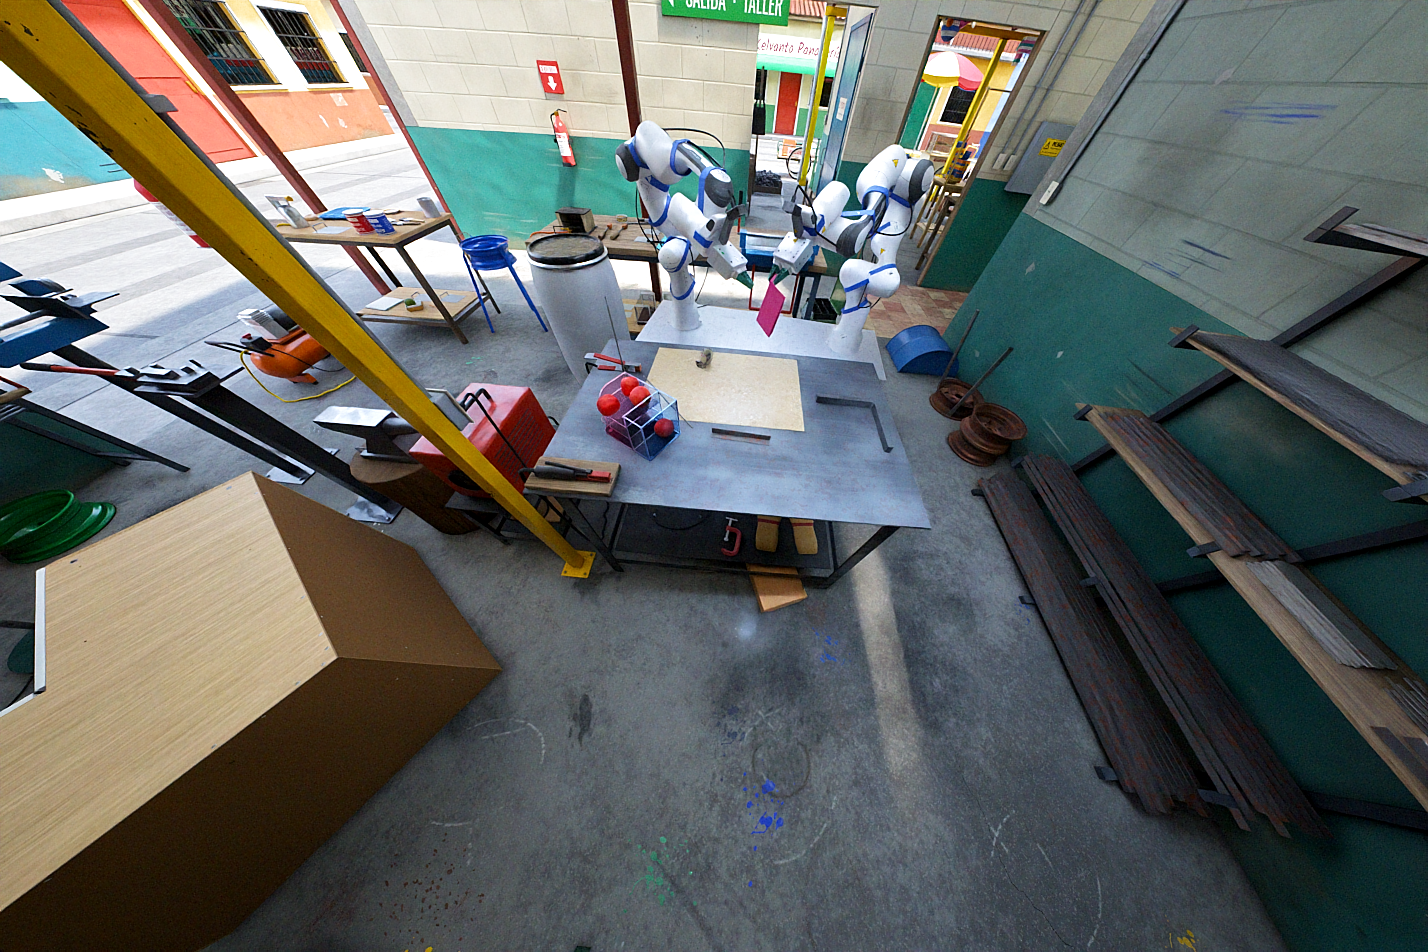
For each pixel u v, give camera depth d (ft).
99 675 2.091
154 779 1.813
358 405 7.024
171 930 2.256
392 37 8.485
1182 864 3.374
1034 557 5.373
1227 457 3.841
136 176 1.098
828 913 3.071
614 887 3.096
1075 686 4.366
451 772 3.531
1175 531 4.274
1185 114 4.423
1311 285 3.292
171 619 2.335
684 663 4.396
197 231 1.249
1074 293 5.953
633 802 3.497
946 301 12.538
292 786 2.495
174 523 2.801
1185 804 3.464
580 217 6.835
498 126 9.956
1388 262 2.856
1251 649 3.504
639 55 8.592
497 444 3.610
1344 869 2.785
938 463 7.026
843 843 3.388
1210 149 4.148
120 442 4.982
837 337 4.804
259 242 1.349
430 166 10.882
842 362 4.369
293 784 2.493
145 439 6.075
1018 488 6.181
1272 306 3.557
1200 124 4.258
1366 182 2.988
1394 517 2.746
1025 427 6.555
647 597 4.913
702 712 4.062
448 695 3.545
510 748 3.704
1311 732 3.055
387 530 5.267
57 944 1.731
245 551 2.695
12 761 1.802
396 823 3.247
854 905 3.112
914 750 3.929
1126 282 5.092
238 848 2.374
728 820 3.455
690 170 3.148
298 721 2.269
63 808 1.708
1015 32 17.754
